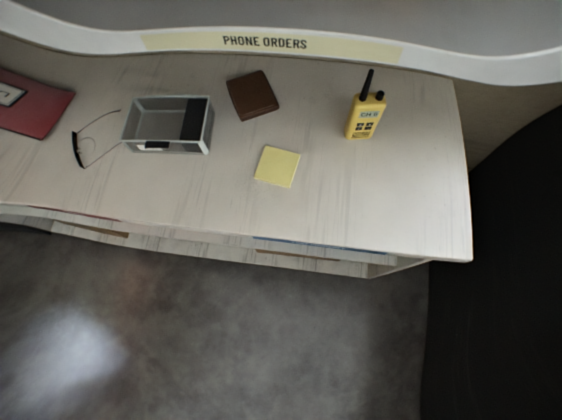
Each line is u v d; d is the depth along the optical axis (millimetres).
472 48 284
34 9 315
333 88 657
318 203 568
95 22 314
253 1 314
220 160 605
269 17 302
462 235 538
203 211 569
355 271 1293
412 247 534
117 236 1372
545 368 676
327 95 651
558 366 657
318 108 640
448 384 983
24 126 628
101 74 704
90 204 581
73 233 1386
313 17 300
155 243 1360
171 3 321
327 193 574
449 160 591
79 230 1390
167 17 311
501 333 767
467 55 278
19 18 323
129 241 1366
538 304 675
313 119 631
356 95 511
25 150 633
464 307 987
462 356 929
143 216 569
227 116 640
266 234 550
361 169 589
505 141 845
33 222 1293
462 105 749
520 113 728
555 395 674
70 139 639
